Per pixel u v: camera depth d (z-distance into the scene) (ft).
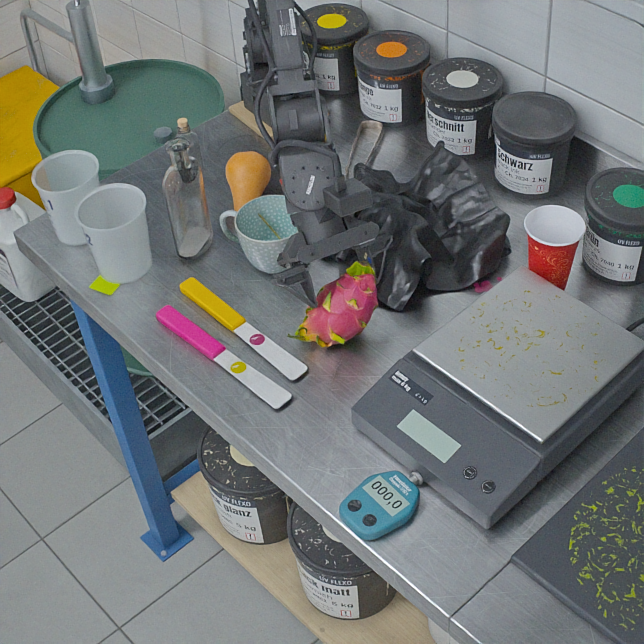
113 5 8.036
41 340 7.713
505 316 4.090
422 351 3.988
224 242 4.870
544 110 4.820
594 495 3.688
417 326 4.408
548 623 3.389
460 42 5.274
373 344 4.351
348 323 4.216
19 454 7.776
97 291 4.690
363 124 5.420
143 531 7.226
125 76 6.800
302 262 4.048
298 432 4.047
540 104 4.859
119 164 6.095
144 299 4.632
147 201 5.129
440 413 3.854
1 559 7.108
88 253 4.881
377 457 3.937
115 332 4.574
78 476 7.600
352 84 5.659
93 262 4.833
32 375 8.351
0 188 7.691
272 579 6.251
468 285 4.525
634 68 4.481
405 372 3.992
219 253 4.817
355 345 4.354
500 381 3.856
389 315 4.464
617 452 3.871
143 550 7.113
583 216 4.844
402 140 5.350
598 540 3.553
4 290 8.192
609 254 4.384
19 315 7.919
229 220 4.981
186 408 7.217
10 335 8.007
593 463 3.844
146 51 8.032
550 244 4.188
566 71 4.816
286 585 6.216
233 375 4.250
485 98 4.923
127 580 6.946
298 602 6.127
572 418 3.766
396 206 4.541
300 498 3.899
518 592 3.484
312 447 3.991
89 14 6.183
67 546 7.165
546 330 4.023
